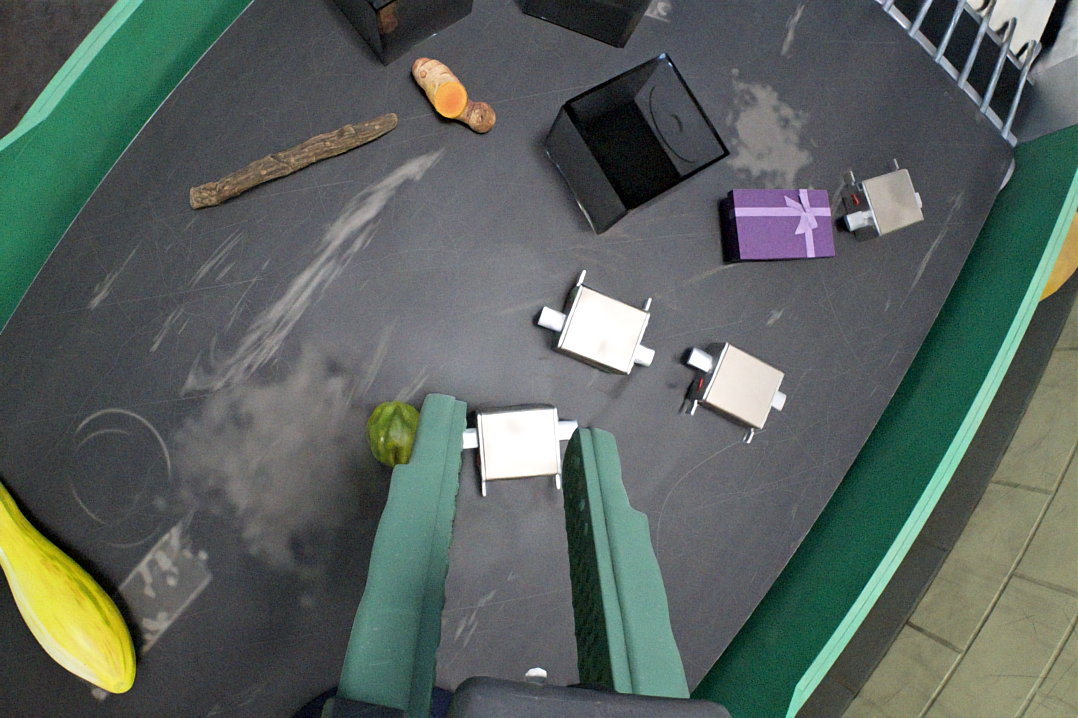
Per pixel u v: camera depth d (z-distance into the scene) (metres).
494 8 0.435
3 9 1.193
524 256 0.438
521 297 0.437
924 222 0.490
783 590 0.468
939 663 1.160
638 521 0.143
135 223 0.396
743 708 0.412
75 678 0.383
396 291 0.424
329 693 0.406
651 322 0.451
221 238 0.406
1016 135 0.548
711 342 0.458
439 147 0.429
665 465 0.452
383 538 0.117
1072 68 0.509
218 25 0.411
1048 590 1.032
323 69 0.417
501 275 0.435
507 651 0.434
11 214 0.337
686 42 0.458
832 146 0.476
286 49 0.412
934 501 0.402
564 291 0.442
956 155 0.498
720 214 0.460
